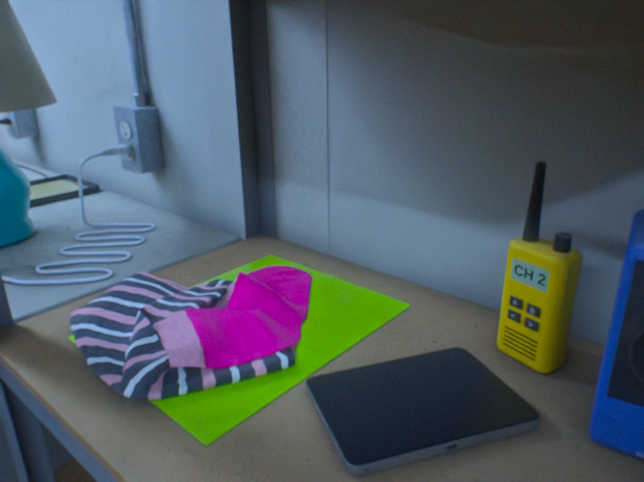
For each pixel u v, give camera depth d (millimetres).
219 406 434
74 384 467
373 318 565
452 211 584
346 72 628
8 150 1489
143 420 421
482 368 467
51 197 1057
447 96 550
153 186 1009
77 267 757
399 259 654
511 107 509
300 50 665
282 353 495
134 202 1056
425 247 623
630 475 362
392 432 389
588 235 495
